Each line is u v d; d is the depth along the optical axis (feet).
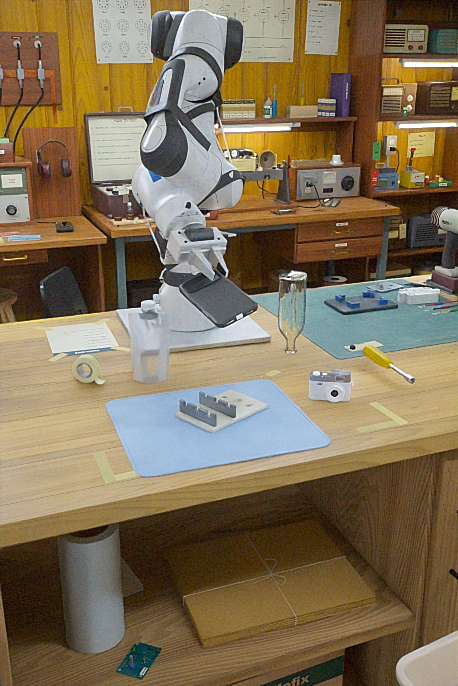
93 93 12.929
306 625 5.009
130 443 4.254
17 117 12.597
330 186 13.968
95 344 5.744
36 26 12.256
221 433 4.372
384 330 6.057
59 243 11.248
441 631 5.147
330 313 6.457
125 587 5.297
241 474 3.957
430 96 14.381
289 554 5.606
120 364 5.375
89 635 4.715
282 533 5.854
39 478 3.910
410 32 13.788
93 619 4.676
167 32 5.343
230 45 5.480
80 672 4.620
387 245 13.634
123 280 11.956
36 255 11.263
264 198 13.844
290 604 5.093
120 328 6.094
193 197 4.935
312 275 15.771
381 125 15.224
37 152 12.189
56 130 12.380
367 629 4.975
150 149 4.597
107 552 4.568
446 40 14.152
